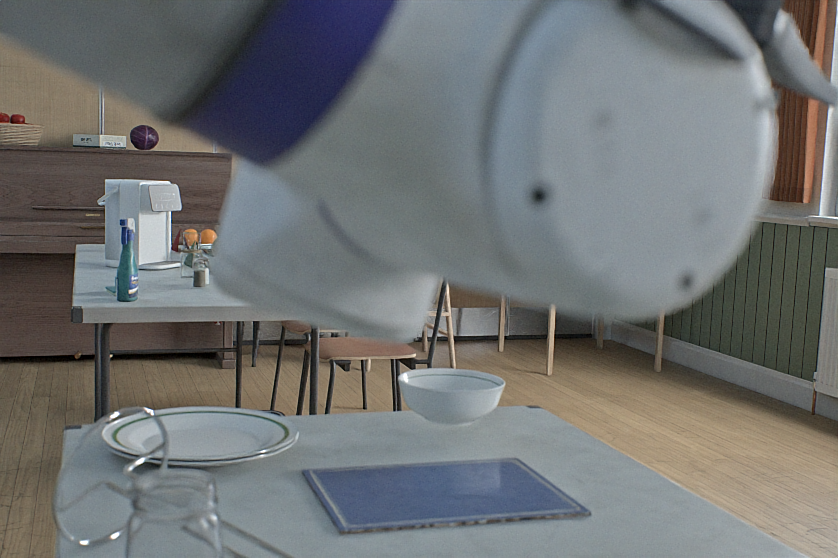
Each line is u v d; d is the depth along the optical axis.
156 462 1.298
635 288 0.279
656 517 1.178
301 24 0.239
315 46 0.243
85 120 5.646
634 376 5.619
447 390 1.576
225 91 0.249
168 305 2.672
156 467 1.296
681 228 0.283
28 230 5.010
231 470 1.295
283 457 1.359
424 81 0.254
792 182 4.937
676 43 0.274
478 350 6.230
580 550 1.068
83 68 0.252
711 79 0.282
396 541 1.074
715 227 0.289
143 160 5.374
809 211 4.973
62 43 0.242
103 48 0.241
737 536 1.126
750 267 5.404
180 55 0.241
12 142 5.223
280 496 1.203
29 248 5.020
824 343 4.738
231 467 1.307
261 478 1.267
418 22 0.249
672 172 0.279
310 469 1.292
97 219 5.341
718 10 0.282
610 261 0.274
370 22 0.244
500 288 0.303
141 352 4.272
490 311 6.558
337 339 3.906
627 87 0.269
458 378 1.579
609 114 0.267
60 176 5.257
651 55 0.271
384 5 0.244
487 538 1.092
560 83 0.259
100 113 5.663
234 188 0.432
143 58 0.242
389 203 0.280
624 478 1.322
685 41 0.276
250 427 1.439
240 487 1.230
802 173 4.892
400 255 0.348
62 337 5.363
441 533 1.102
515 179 0.260
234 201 0.428
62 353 5.373
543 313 6.678
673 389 5.321
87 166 5.291
